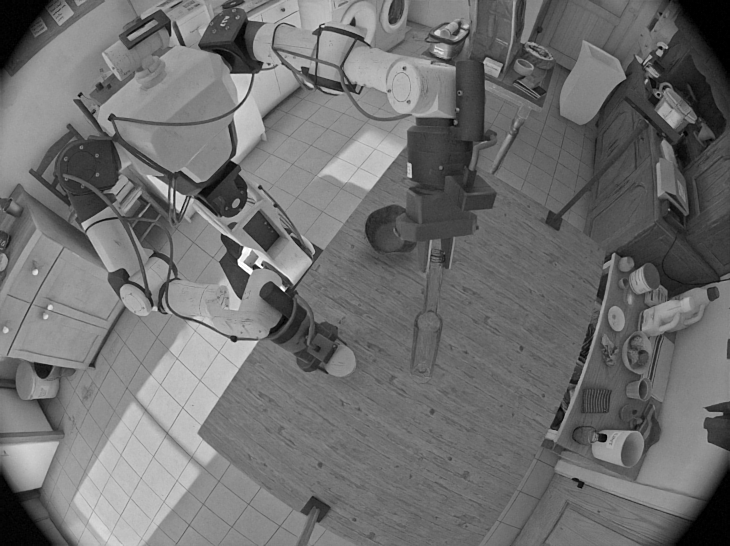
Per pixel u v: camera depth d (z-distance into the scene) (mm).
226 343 1515
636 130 488
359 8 1658
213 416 724
